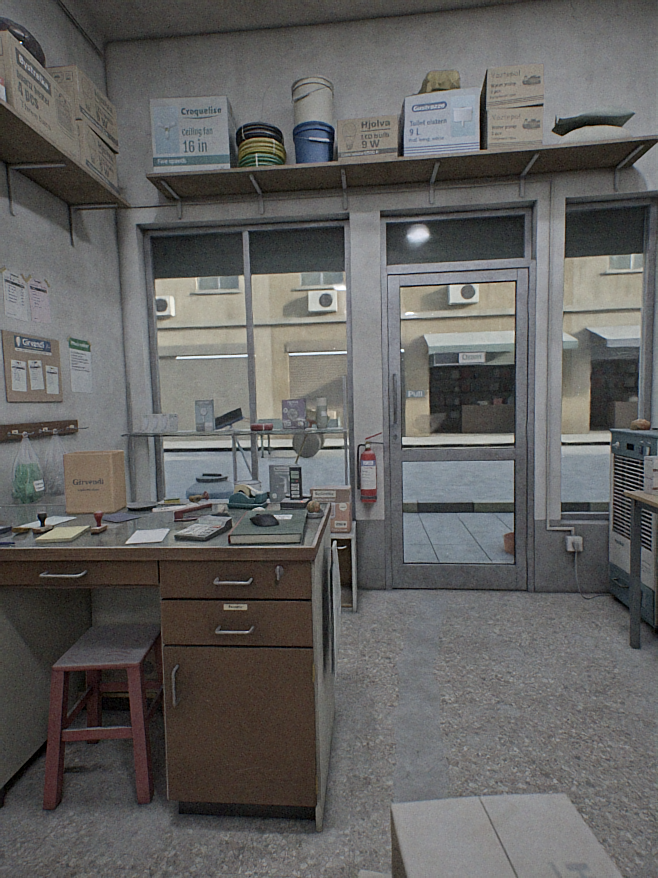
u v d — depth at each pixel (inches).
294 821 60.60
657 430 112.19
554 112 118.65
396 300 125.61
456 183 121.71
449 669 92.49
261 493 75.68
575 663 93.97
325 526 68.92
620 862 55.09
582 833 24.70
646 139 106.23
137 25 121.49
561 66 117.82
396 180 120.70
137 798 64.88
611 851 56.34
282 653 57.17
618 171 117.91
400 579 130.95
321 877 53.73
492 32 118.58
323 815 60.99
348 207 124.38
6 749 64.25
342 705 82.47
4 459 88.76
